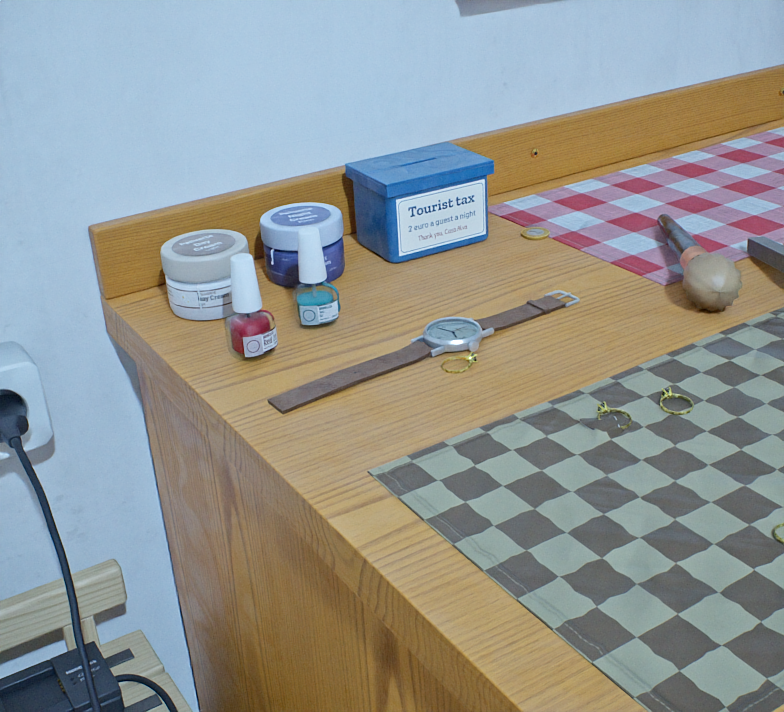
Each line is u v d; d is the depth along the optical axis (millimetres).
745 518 498
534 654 426
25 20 699
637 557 477
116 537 872
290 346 694
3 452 747
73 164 749
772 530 488
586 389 618
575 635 434
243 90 799
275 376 657
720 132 1071
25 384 739
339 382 637
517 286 760
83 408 817
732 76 1066
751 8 1060
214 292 726
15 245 746
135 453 855
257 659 742
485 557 483
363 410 613
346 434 590
